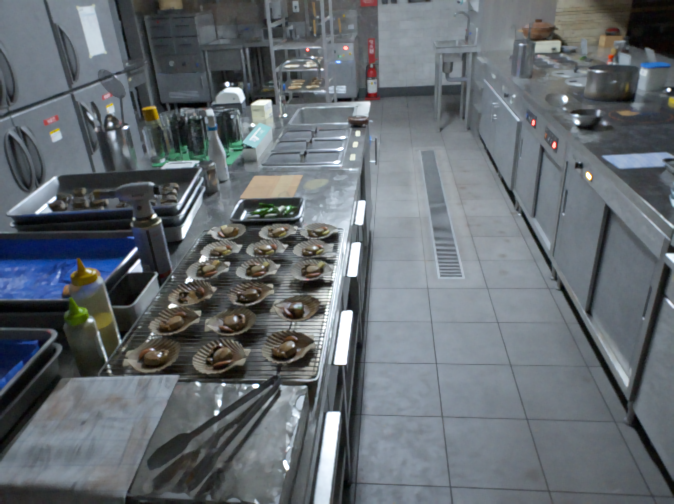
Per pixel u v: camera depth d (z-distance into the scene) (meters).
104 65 3.790
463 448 1.828
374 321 2.516
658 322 1.610
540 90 3.168
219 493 0.711
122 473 0.743
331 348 1.086
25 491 0.728
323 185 1.886
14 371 0.939
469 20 5.031
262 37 6.399
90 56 3.615
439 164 4.478
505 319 2.476
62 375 1.033
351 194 1.795
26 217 1.472
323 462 0.912
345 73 6.209
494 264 2.935
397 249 3.154
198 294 1.181
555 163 2.654
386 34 6.653
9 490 0.731
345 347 1.187
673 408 1.530
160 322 1.067
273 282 1.301
